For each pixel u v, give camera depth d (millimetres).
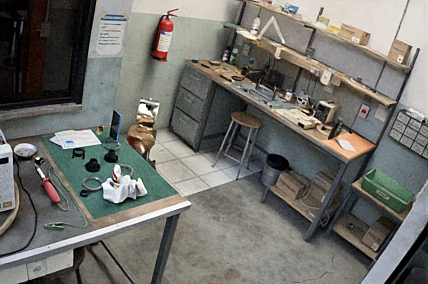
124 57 3260
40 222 1202
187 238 2644
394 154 2905
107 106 1918
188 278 2300
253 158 4043
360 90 2785
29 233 1140
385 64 2832
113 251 2139
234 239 2768
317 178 3195
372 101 2990
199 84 3597
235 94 3302
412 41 2627
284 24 3523
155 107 3203
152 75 3605
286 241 2900
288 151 3737
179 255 2467
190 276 2320
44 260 1132
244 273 2467
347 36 2828
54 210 1279
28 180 1377
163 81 3749
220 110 3796
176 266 2368
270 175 3518
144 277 2207
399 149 2865
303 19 3219
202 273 2372
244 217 3051
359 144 2884
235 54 3939
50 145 1647
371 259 2929
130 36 3183
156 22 3294
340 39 3114
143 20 3184
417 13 2544
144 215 1406
